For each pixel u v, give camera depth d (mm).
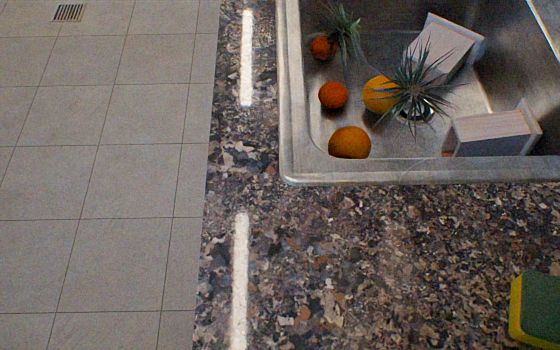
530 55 685
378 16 884
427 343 416
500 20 770
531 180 511
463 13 869
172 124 1739
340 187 512
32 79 1887
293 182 512
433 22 839
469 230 479
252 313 434
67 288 1380
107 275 1402
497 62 777
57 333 1306
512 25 734
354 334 421
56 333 1306
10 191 1579
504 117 654
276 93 594
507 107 744
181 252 1441
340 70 854
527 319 396
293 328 425
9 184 1595
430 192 506
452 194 504
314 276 453
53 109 1791
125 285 1383
